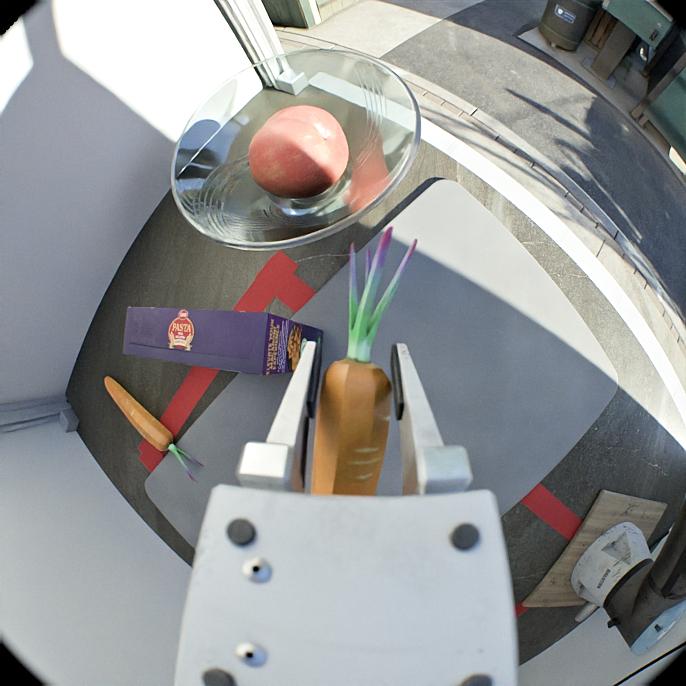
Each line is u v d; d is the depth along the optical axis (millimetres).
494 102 1084
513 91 1066
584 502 273
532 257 283
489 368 290
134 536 316
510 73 1062
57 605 121
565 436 276
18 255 188
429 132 303
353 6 1176
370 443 115
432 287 297
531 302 283
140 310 203
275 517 56
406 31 1135
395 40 1145
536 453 281
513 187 291
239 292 329
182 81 228
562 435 277
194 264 337
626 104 935
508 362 287
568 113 1022
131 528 324
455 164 297
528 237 287
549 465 278
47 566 156
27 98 84
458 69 1103
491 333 289
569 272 280
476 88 1094
